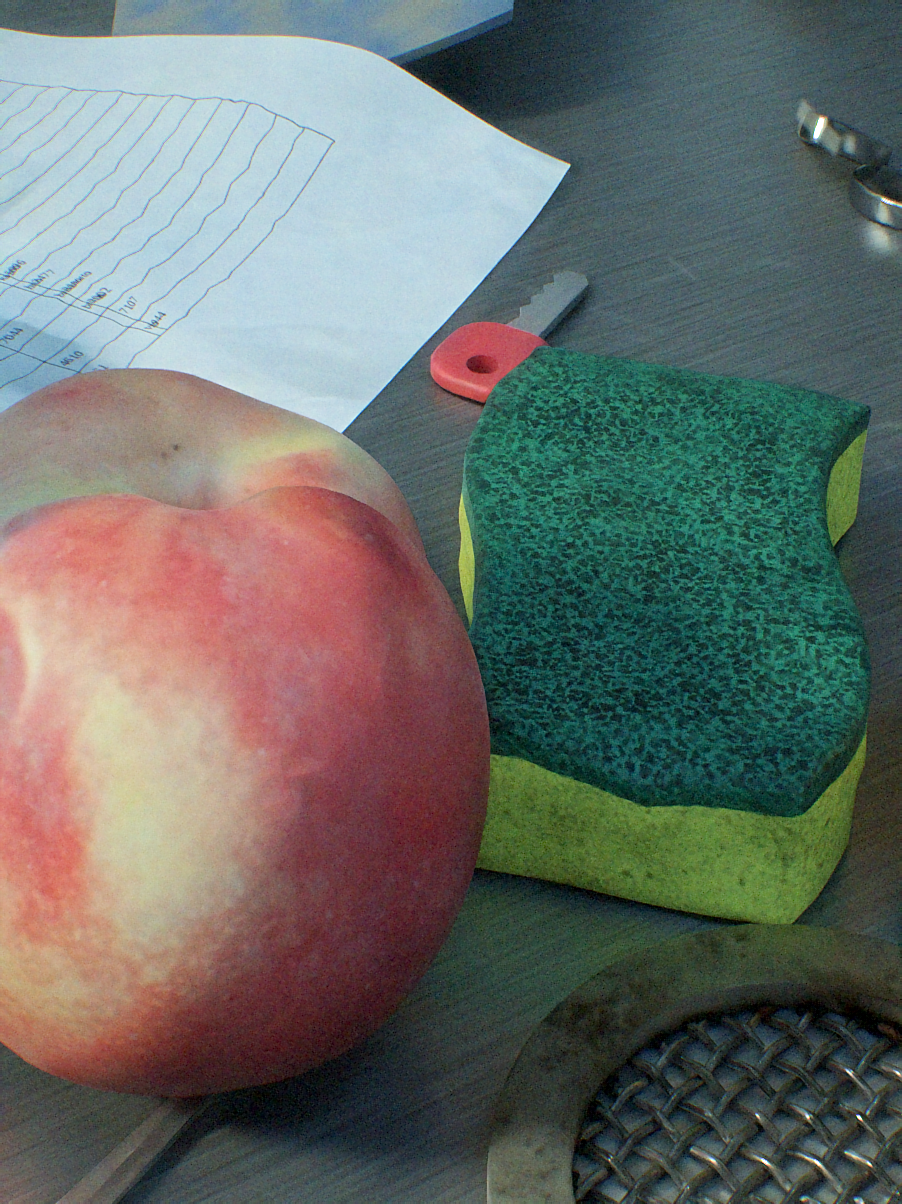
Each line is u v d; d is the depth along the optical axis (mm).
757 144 552
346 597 276
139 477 298
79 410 302
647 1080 319
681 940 334
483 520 378
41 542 276
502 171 526
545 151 545
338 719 271
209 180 516
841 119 564
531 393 409
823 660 352
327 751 270
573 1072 314
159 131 530
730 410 405
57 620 269
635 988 327
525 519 378
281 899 271
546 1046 318
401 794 276
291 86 530
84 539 275
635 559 371
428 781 279
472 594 373
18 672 268
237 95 530
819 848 341
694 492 387
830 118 527
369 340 473
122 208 511
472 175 523
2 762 267
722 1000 328
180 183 516
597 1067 315
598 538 374
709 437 400
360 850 274
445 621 287
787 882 338
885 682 392
